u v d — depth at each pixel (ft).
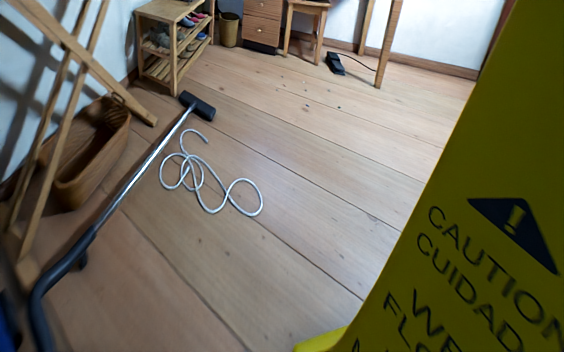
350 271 2.164
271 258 2.260
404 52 5.449
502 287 0.770
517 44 0.739
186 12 4.528
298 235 2.428
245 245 2.357
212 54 6.083
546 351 0.685
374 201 2.720
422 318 0.992
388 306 1.131
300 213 2.617
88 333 1.853
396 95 4.454
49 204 2.749
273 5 5.557
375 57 5.777
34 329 1.668
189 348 1.778
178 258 2.271
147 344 1.798
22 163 2.967
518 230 0.737
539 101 0.698
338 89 4.652
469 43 4.789
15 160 2.881
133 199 2.784
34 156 2.648
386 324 1.139
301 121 3.885
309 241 2.379
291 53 6.062
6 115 2.727
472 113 0.842
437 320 0.942
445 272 0.917
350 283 2.091
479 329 0.823
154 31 5.122
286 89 4.680
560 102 0.662
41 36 3.022
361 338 1.265
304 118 3.946
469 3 4.679
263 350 1.763
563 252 0.658
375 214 2.595
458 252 0.879
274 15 5.591
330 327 1.860
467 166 0.855
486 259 0.807
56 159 2.461
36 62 2.997
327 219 2.558
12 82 2.750
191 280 2.126
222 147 3.440
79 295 2.050
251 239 2.402
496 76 0.784
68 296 2.045
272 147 3.425
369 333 1.222
